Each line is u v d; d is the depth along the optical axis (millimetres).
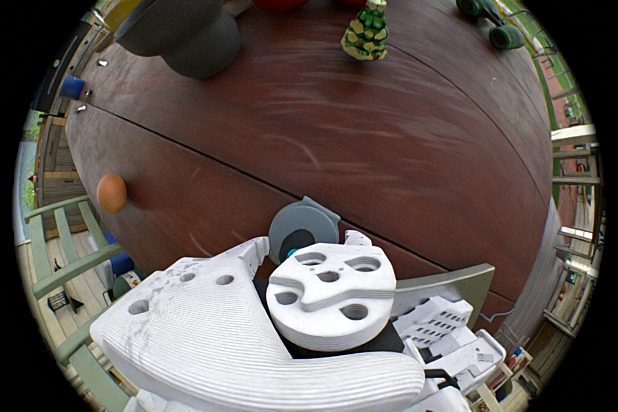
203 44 73
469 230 113
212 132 120
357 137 114
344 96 111
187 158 123
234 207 124
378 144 113
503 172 104
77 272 155
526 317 818
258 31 107
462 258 116
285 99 114
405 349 71
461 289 102
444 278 108
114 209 106
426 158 111
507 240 110
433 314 89
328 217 102
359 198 118
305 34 105
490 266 103
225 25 72
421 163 112
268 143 118
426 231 117
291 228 101
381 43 78
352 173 116
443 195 113
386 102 109
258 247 88
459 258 117
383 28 66
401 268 121
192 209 127
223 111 117
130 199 133
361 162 115
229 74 113
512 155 100
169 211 129
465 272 108
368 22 62
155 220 132
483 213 111
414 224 117
